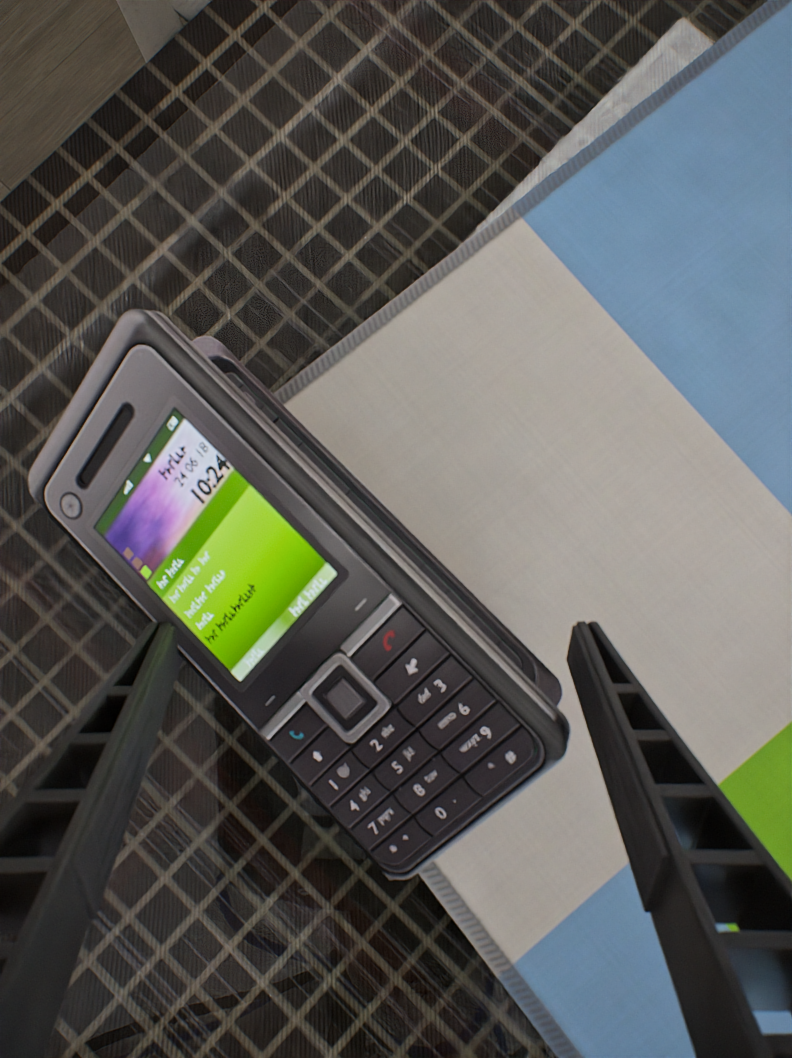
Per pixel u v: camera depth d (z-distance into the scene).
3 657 0.164
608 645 0.132
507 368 0.164
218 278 0.174
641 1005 0.146
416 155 0.177
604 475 0.160
